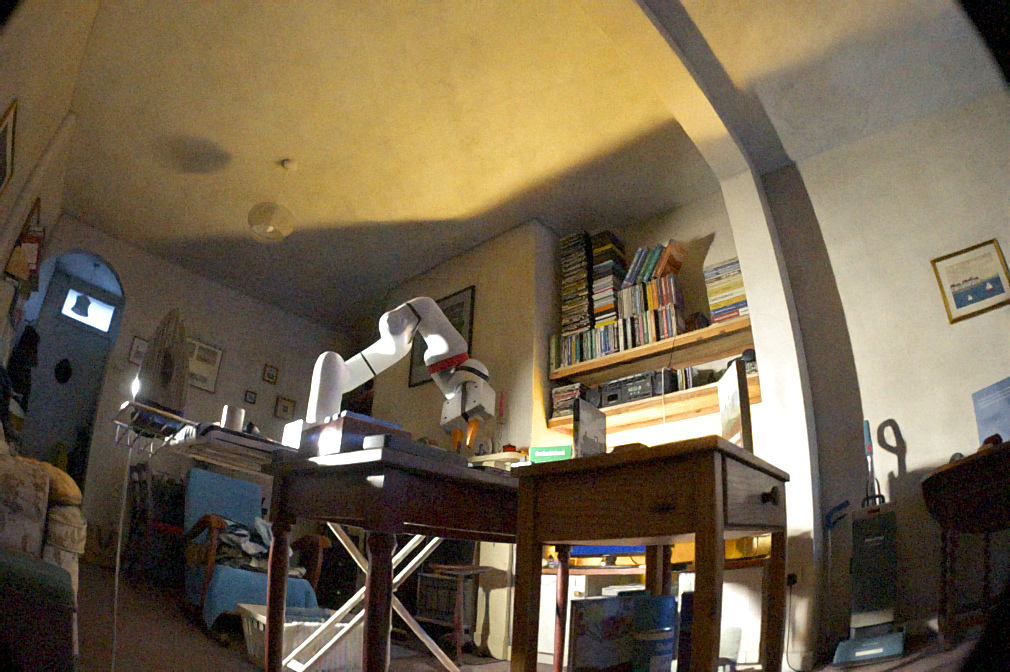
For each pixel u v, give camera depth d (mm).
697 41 2004
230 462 1251
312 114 2581
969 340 1631
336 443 800
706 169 2821
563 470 718
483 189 3172
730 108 2355
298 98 2464
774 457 1956
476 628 2529
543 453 1491
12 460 963
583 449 1187
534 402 2892
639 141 2685
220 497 2707
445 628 2595
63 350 4053
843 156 2388
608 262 3042
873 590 1440
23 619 549
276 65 2237
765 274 2257
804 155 2557
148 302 3763
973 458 1061
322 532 4133
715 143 2367
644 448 641
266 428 4369
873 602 1417
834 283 2282
